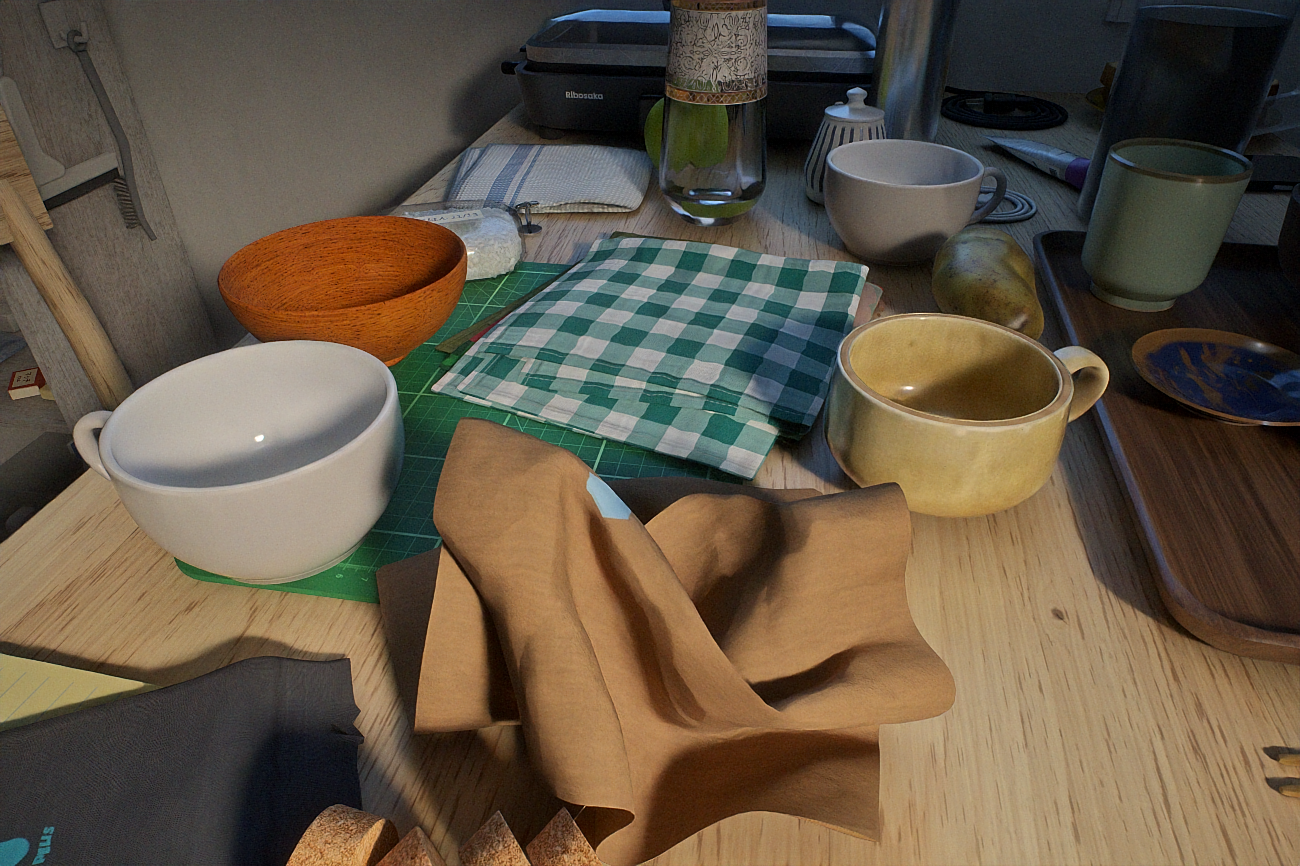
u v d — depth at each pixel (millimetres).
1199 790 249
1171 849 234
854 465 334
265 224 1217
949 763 256
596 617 246
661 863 231
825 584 239
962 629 300
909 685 232
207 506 268
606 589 244
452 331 476
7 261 966
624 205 628
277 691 262
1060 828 239
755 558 255
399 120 1096
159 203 1189
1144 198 450
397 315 392
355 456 287
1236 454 376
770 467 377
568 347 432
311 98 1099
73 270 1057
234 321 1325
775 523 250
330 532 293
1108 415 379
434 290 402
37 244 716
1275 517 341
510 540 219
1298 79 905
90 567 326
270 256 451
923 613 306
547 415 401
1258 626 294
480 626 241
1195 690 278
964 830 239
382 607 297
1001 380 371
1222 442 384
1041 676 283
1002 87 957
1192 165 486
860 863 231
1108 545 335
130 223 1135
